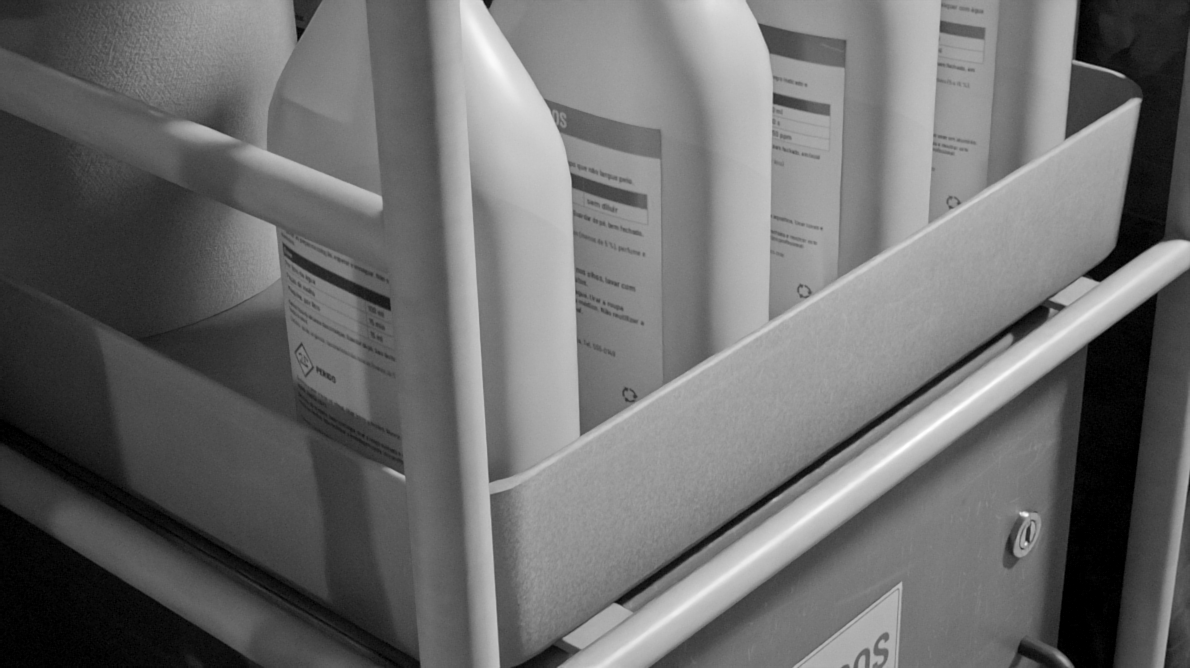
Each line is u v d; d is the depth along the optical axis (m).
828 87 0.701
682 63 0.624
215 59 0.774
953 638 0.864
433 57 0.478
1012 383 0.760
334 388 0.631
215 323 0.810
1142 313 0.965
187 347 0.794
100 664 0.802
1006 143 0.783
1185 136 0.831
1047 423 0.867
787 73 0.707
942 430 0.731
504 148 0.569
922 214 0.739
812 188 0.721
